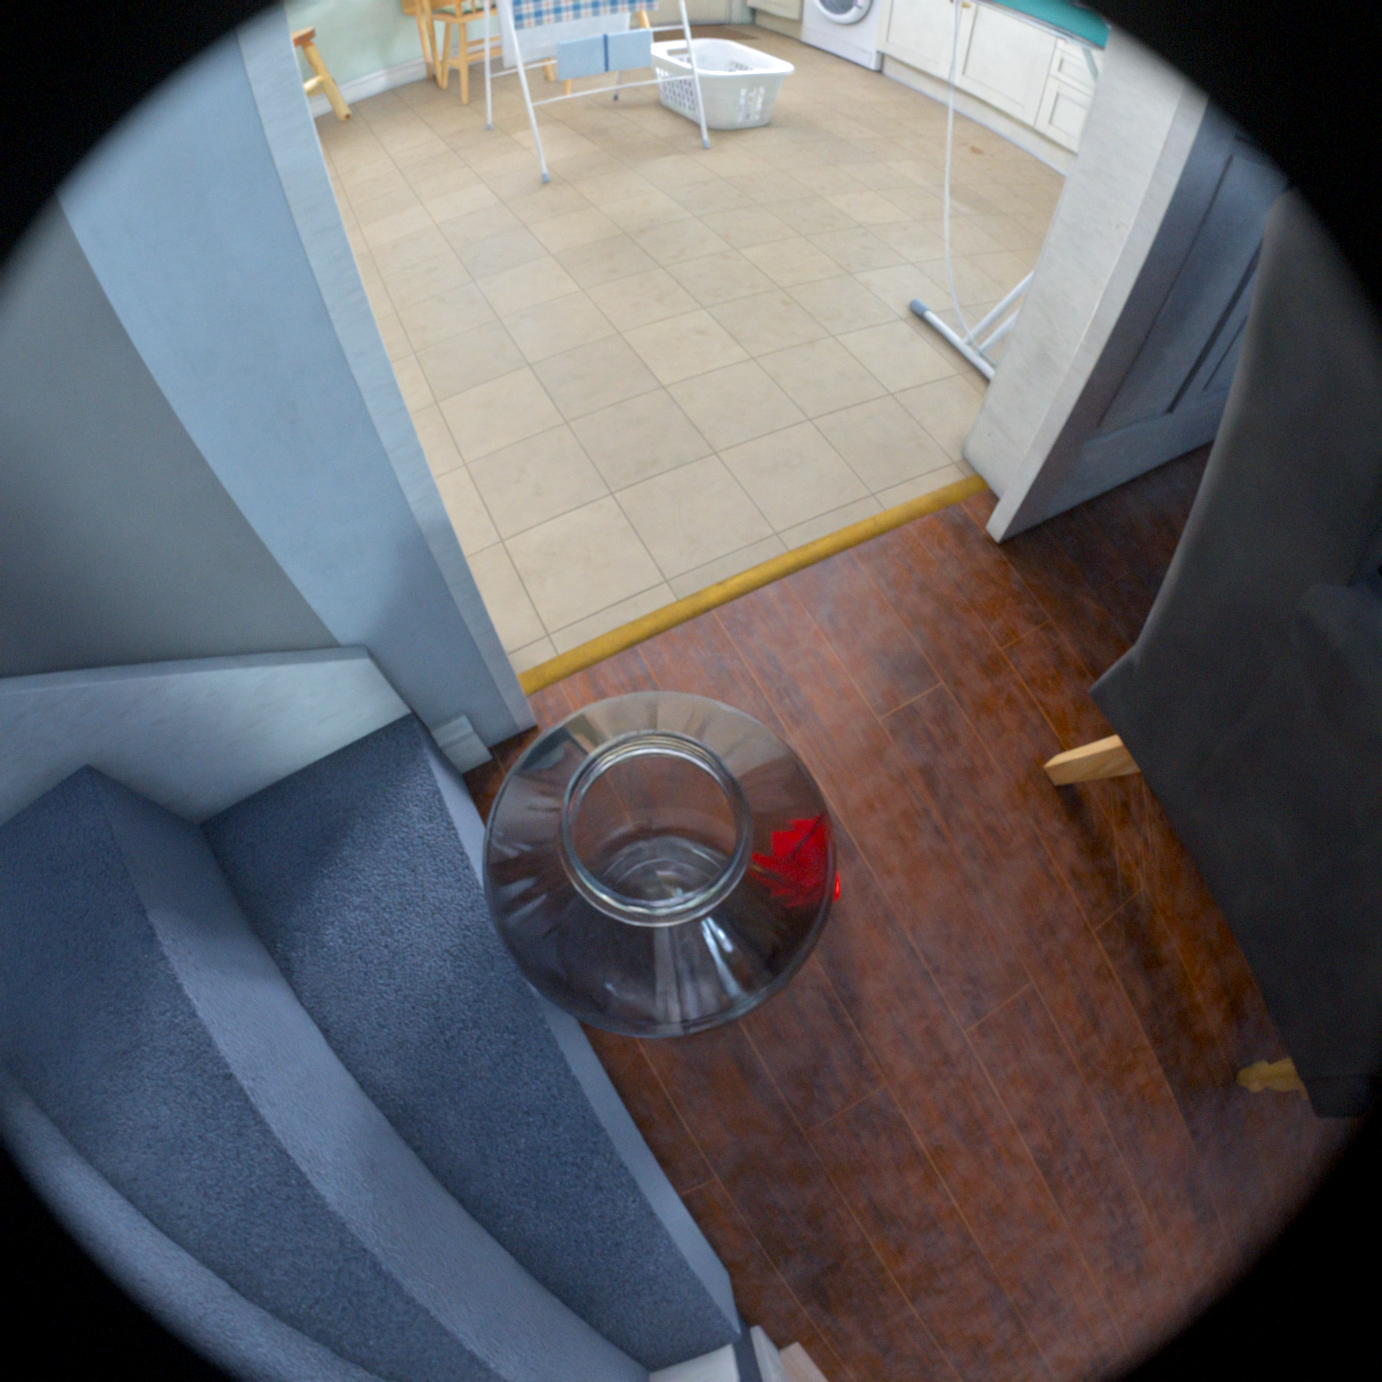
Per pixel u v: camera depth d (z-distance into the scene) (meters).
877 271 1.513
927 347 1.394
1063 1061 0.847
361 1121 0.584
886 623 1.118
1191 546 0.568
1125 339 0.747
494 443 1.267
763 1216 0.779
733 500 1.209
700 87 1.727
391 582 0.643
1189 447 1.282
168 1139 0.415
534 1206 0.603
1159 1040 0.844
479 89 2.209
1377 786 0.422
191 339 0.331
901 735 1.045
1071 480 1.091
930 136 1.976
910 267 1.531
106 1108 0.417
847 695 1.070
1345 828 0.479
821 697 1.069
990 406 1.122
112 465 0.362
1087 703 1.065
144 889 0.521
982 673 1.085
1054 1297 0.683
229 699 0.615
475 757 1.001
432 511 0.593
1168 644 0.656
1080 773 0.933
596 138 1.862
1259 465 0.444
